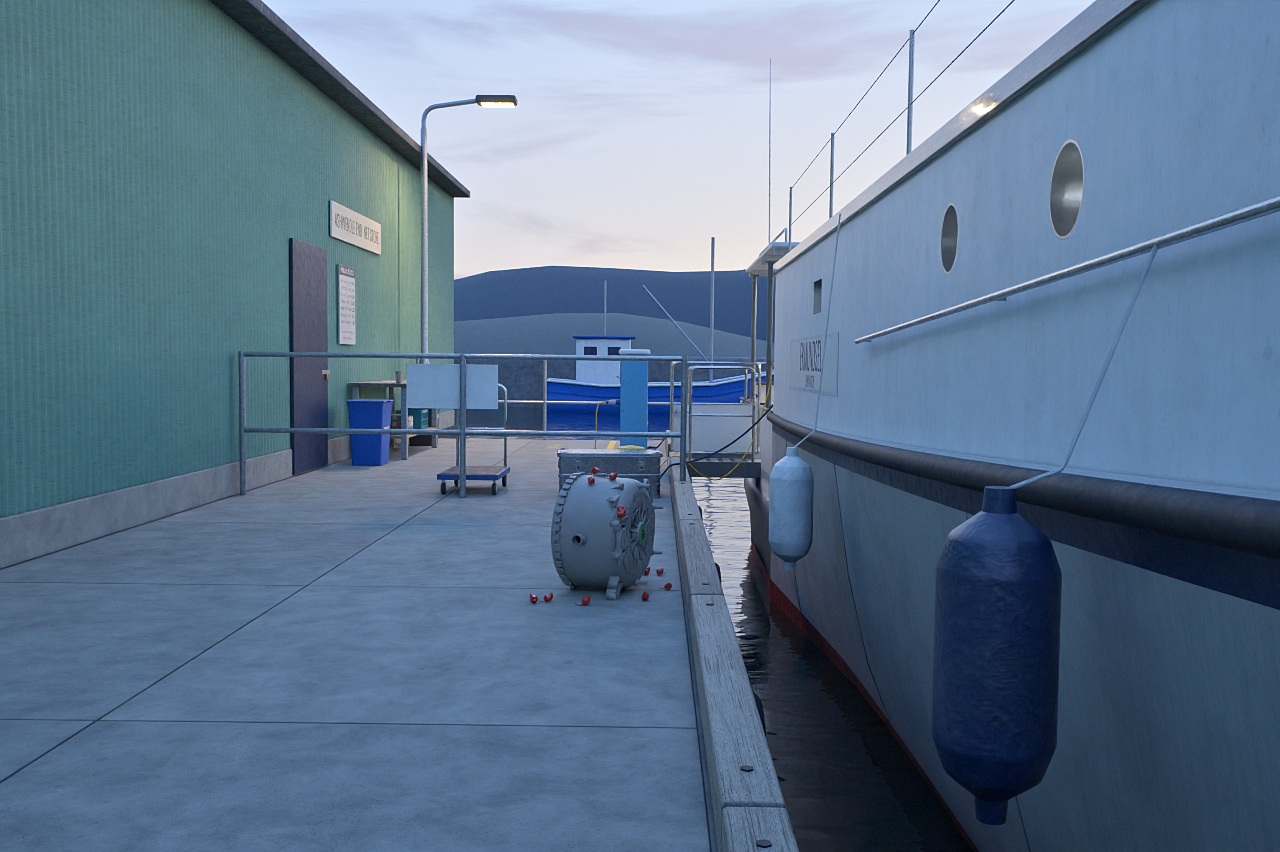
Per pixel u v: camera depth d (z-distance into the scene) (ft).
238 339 29.084
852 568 20.008
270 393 31.612
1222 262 7.183
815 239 24.929
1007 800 7.853
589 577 16.966
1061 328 9.994
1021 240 11.119
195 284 26.445
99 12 21.760
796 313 28.840
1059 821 10.001
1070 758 9.321
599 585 17.210
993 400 11.967
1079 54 9.665
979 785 7.637
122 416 22.902
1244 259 6.917
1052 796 10.032
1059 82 10.134
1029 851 11.510
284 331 32.746
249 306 29.949
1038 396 10.568
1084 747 8.914
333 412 37.689
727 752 8.795
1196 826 7.033
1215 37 7.321
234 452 28.964
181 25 25.478
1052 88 10.311
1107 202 9.017
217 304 27.743
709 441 41.431
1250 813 6.279
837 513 20.991
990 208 12.165
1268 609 5.700
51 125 20.124
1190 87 7.649
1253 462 6.784
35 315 19.619
